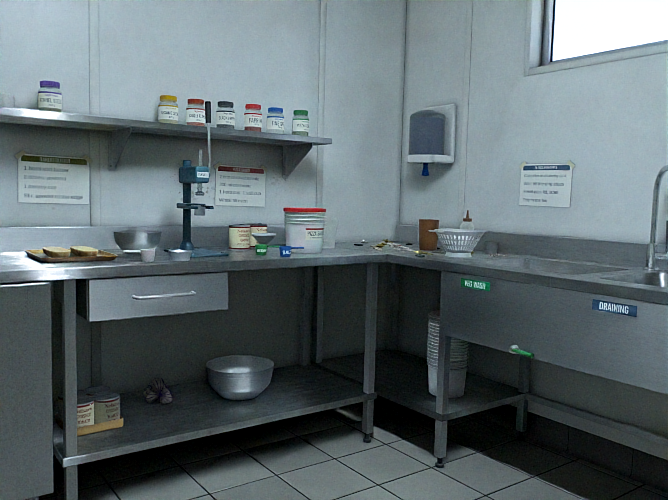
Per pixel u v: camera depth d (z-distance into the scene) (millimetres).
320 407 2741
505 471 2662
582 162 2789
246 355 2982
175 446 2834
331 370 3294
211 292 2377
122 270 2162
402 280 3785
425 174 3423
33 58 2540
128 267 2174
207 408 2652
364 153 3592
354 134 3538
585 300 2072
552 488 2515
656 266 2451
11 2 2477
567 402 2886
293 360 3421
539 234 2983
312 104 3355
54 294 2536
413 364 3445
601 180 2718
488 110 3212
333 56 3409
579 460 2795
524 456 2824
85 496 2349
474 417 3315
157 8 2821
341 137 3487
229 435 2981
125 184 2802
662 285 2374
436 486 2505
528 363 2981
